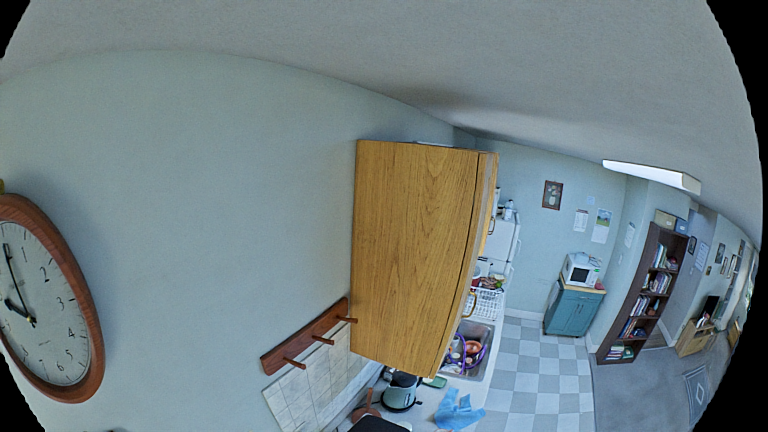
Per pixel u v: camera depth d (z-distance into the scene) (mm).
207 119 305
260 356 461
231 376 382
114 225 191
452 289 611
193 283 320
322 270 631
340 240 682
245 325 423
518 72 310
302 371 592
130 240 217
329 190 605
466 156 541
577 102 341
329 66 433
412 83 545
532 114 627
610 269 2042
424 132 1131
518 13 143
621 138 447
